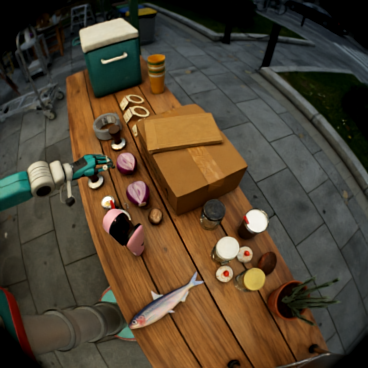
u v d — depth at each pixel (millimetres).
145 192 604
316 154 1852
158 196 663
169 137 587
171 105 868
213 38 2938
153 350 441
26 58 3050
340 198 1625
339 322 1081
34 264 1214
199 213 643
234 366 399
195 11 3871
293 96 2150
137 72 871
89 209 628
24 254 1236
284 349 439
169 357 433
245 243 604
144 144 631
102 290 1201
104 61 702
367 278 1243
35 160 1655
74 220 1416
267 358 428
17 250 1240
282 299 451
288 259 1358
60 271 1223
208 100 2098
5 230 1300
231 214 646
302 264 1338
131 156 661
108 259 559
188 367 419
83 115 831
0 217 1348
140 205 607
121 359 973
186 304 514
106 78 815
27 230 1333
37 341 214
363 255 1353
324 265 1329
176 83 2229
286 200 1585
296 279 1285
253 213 553
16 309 191
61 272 1221
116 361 960
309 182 1683
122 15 2478
